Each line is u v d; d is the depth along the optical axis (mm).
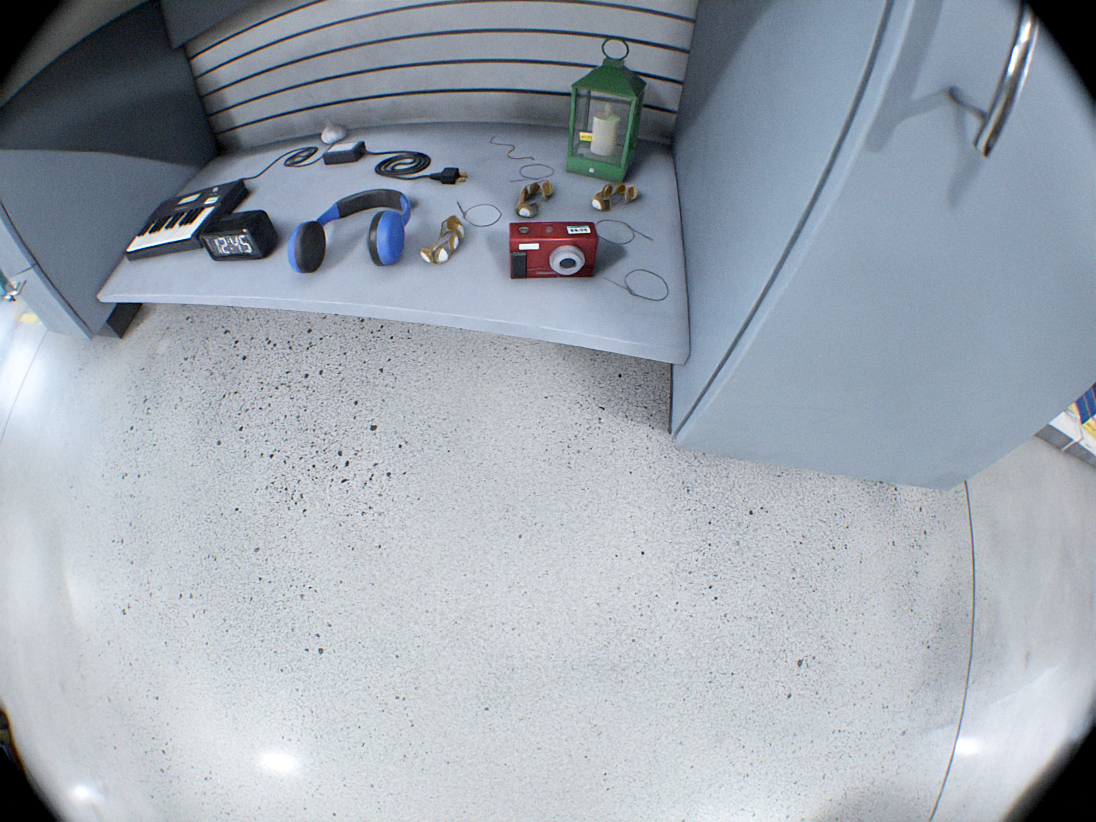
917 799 243
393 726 399
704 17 421
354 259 534
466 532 529
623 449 590
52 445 524
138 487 515
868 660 422
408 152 684
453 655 453
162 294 523
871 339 256
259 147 790
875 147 135
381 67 672
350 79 686
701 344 427
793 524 537
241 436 578
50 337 714
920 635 426
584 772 379
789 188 225
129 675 341
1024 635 349
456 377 638
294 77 657
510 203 595
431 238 553
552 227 471
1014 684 292
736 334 325
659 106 690
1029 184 81
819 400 341
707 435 440
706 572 508
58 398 593
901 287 205
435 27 576
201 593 449
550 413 614
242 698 382
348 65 649
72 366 646
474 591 494
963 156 105
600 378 644
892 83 98
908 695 375
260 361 648
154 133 540
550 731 408
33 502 438
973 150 97
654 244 559
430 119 812
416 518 535
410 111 776
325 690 412
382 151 699
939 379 262
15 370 644
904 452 382
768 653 449
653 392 635
